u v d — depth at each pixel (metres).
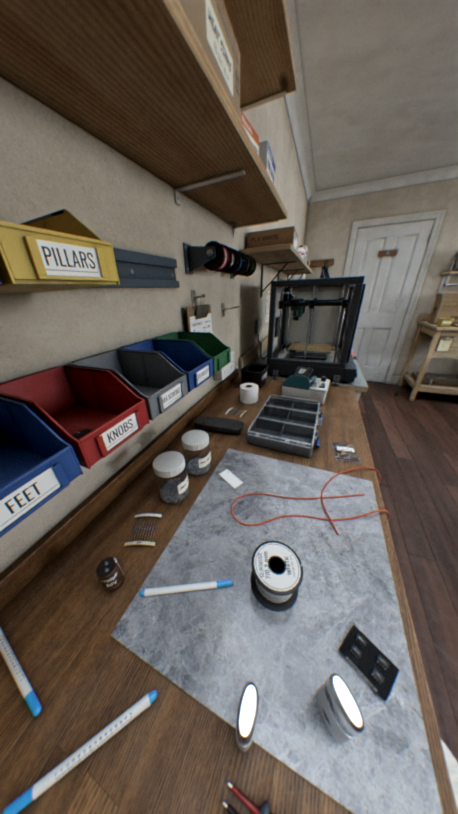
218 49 0.297
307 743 0.206
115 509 0.464
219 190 0.549
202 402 0.823
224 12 0.299
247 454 0.603
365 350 3.206
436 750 0.199
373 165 2.079
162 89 0.268
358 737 0.207
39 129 0.278
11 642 0.281
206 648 0.270
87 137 0.332
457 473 1.651
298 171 1.891
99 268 0.212
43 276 0.168
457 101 1.360
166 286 0.543
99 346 0.415
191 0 0.235
